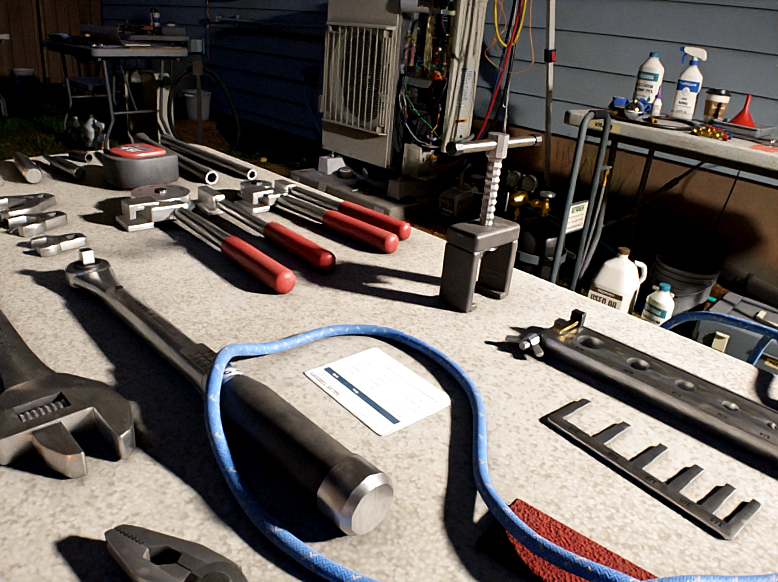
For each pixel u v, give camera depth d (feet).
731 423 1.128
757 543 0.897
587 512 0.944
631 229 7.797
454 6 9.455
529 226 6.238
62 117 17.234
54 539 0.801
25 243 1.783
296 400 1.166
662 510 0.958
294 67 15.428
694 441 1.139
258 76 16.744
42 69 23.385
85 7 23.659
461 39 9.705
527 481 1.004
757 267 8.556
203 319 1.436
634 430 1.160
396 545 0.856
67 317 1.385
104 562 0.777
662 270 7.096
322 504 0.837
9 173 2.495
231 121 18.467
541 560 0.824
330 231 2.106
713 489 1.012
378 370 1.289
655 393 1.233
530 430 1.137
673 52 8.660
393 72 10.385
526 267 6.299
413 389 1.233
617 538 0.896
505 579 0.813
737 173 8.395
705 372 1.395
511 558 0.825
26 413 0.968
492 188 1.531
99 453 0.973
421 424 1.129
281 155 16.883
